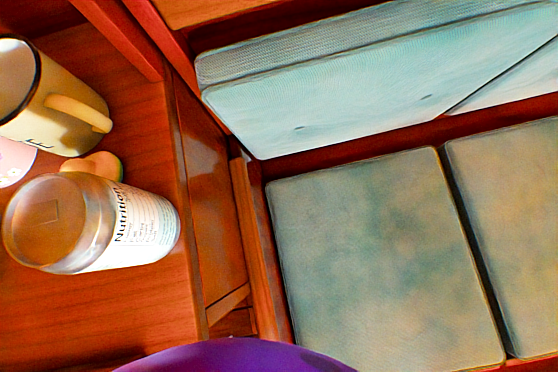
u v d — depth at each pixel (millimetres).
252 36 351
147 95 306
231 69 299
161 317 259
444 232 654
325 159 824
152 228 215
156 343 255
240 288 414
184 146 320
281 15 328
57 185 168
